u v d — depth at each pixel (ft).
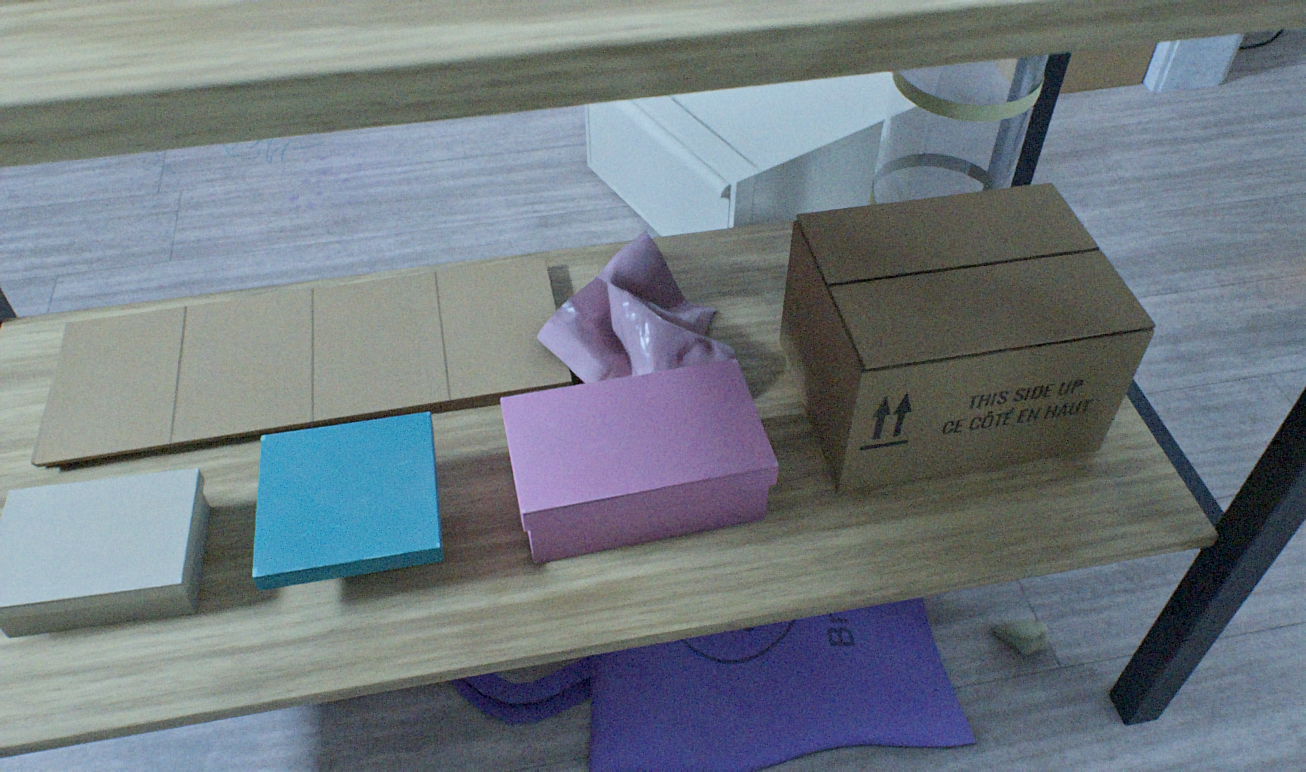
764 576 3.106
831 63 1.541
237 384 3.531
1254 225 5.815
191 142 1.438
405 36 1.456
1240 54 6.989
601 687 3.908
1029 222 3.325
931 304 3.076
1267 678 4.023
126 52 1.428
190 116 1.411
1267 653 4.093
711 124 5.203
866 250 3.235
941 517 3.247
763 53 1.508
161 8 1.506
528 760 3.808
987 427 3.215
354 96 1.436
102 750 3.832
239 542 3.183
